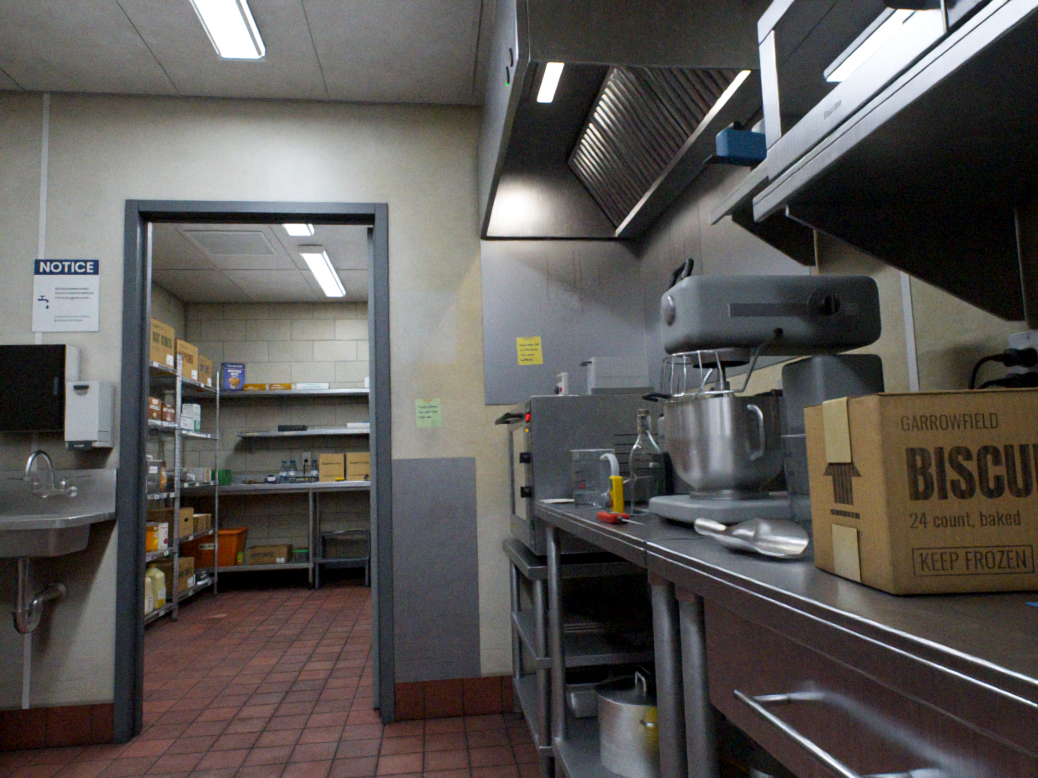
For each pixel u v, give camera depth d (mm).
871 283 1202
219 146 2855
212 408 6224
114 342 2729
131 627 2641
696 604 915
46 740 2557
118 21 2371
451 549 2802
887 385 1414
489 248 2946
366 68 2696
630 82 2229
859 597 559
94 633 2616
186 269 5273
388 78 2770
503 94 1946
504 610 2806
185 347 5053
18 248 2721
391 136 2947
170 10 2323
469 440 2858
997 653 396
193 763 2381
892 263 1059
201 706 2959
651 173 2453
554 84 2419
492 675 2775
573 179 2997
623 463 2159
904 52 738
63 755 2485
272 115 2895
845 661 510
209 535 5727
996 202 1069
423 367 2865
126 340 2724
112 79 2718
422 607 2766
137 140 2818
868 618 488
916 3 706
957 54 646
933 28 696
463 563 2802
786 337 1174
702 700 904
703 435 1135
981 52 621
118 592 2629
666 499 1225
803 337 1178
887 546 564
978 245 1080
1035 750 350
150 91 2811
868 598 555
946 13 683
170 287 5780
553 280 2966
